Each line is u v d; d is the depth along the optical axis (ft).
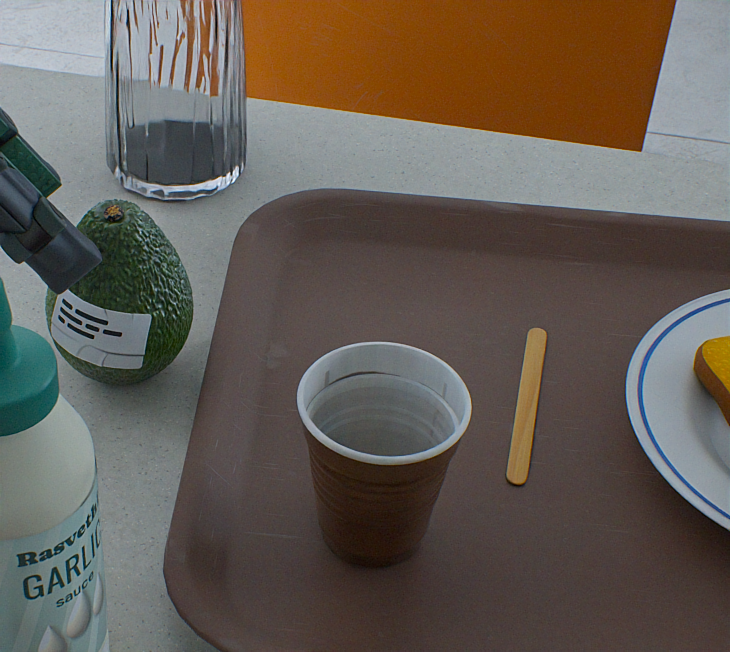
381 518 2.039
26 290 2.609
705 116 7.491
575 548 2.166
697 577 2.128
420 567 2.138
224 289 2.512
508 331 2.519
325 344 2.491
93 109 3.036
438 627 2.059
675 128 7.409
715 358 2.341
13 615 1.764
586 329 2.524
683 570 2.137
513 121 4.250
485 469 2.282
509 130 4.265
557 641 2.043
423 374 2.109
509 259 2.663
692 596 2.102
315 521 2.201
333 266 2.645
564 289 2.602
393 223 2.696
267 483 2.257
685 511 2.221
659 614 2.078
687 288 2.607
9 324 1.600
